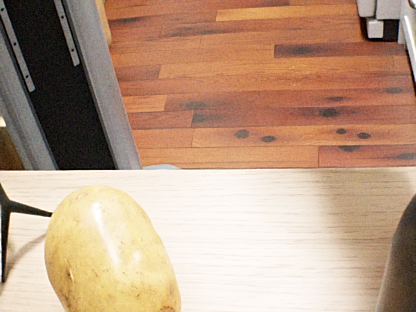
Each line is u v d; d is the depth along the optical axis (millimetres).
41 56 864
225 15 2234
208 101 1890
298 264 330
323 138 1684
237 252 344
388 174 363
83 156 1017
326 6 2166
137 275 270
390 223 337
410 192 350
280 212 359
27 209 365
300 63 1946
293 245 340
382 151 1607
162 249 293
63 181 412
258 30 2124
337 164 1605
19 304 342
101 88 965
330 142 1668
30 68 863
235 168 1664
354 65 1892
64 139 973
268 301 317
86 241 277
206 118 1834
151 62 2101
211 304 322
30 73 868
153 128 1846
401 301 125
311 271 325
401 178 359
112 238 279
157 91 1975
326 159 1625
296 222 351
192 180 390
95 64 933
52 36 858
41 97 903
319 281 319
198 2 2340
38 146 948
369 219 342
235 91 1903
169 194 385
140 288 267
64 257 279
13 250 374
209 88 1936
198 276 337
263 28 2128
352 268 321
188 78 1994
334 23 2079
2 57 824
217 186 383
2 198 350
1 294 349
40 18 829
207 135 1779
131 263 273
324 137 1686
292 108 1797
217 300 323
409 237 115
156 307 269
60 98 926
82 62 914
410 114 1689
